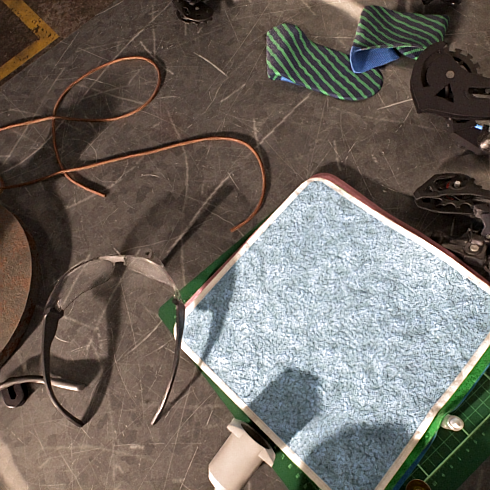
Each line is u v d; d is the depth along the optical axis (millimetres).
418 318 378
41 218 497
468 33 497
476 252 372
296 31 513
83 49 591
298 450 355
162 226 467
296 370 378
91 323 438
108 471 383
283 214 437
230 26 562
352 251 410
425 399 352
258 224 447
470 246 376
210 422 384
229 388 382
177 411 392
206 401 392
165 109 528
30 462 397
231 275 421
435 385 356
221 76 533
